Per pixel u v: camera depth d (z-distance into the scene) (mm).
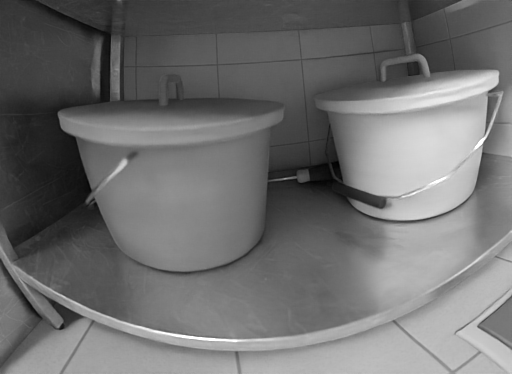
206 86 539
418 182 234
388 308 92
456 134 233
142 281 128
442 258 138
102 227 211
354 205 299
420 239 186
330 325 86
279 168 513
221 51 566
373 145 271
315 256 199
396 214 240
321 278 158
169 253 162
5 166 135
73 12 321
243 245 206
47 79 280
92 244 162
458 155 230
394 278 134
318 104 350
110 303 70
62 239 140
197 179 190
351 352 71
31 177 179
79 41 388
